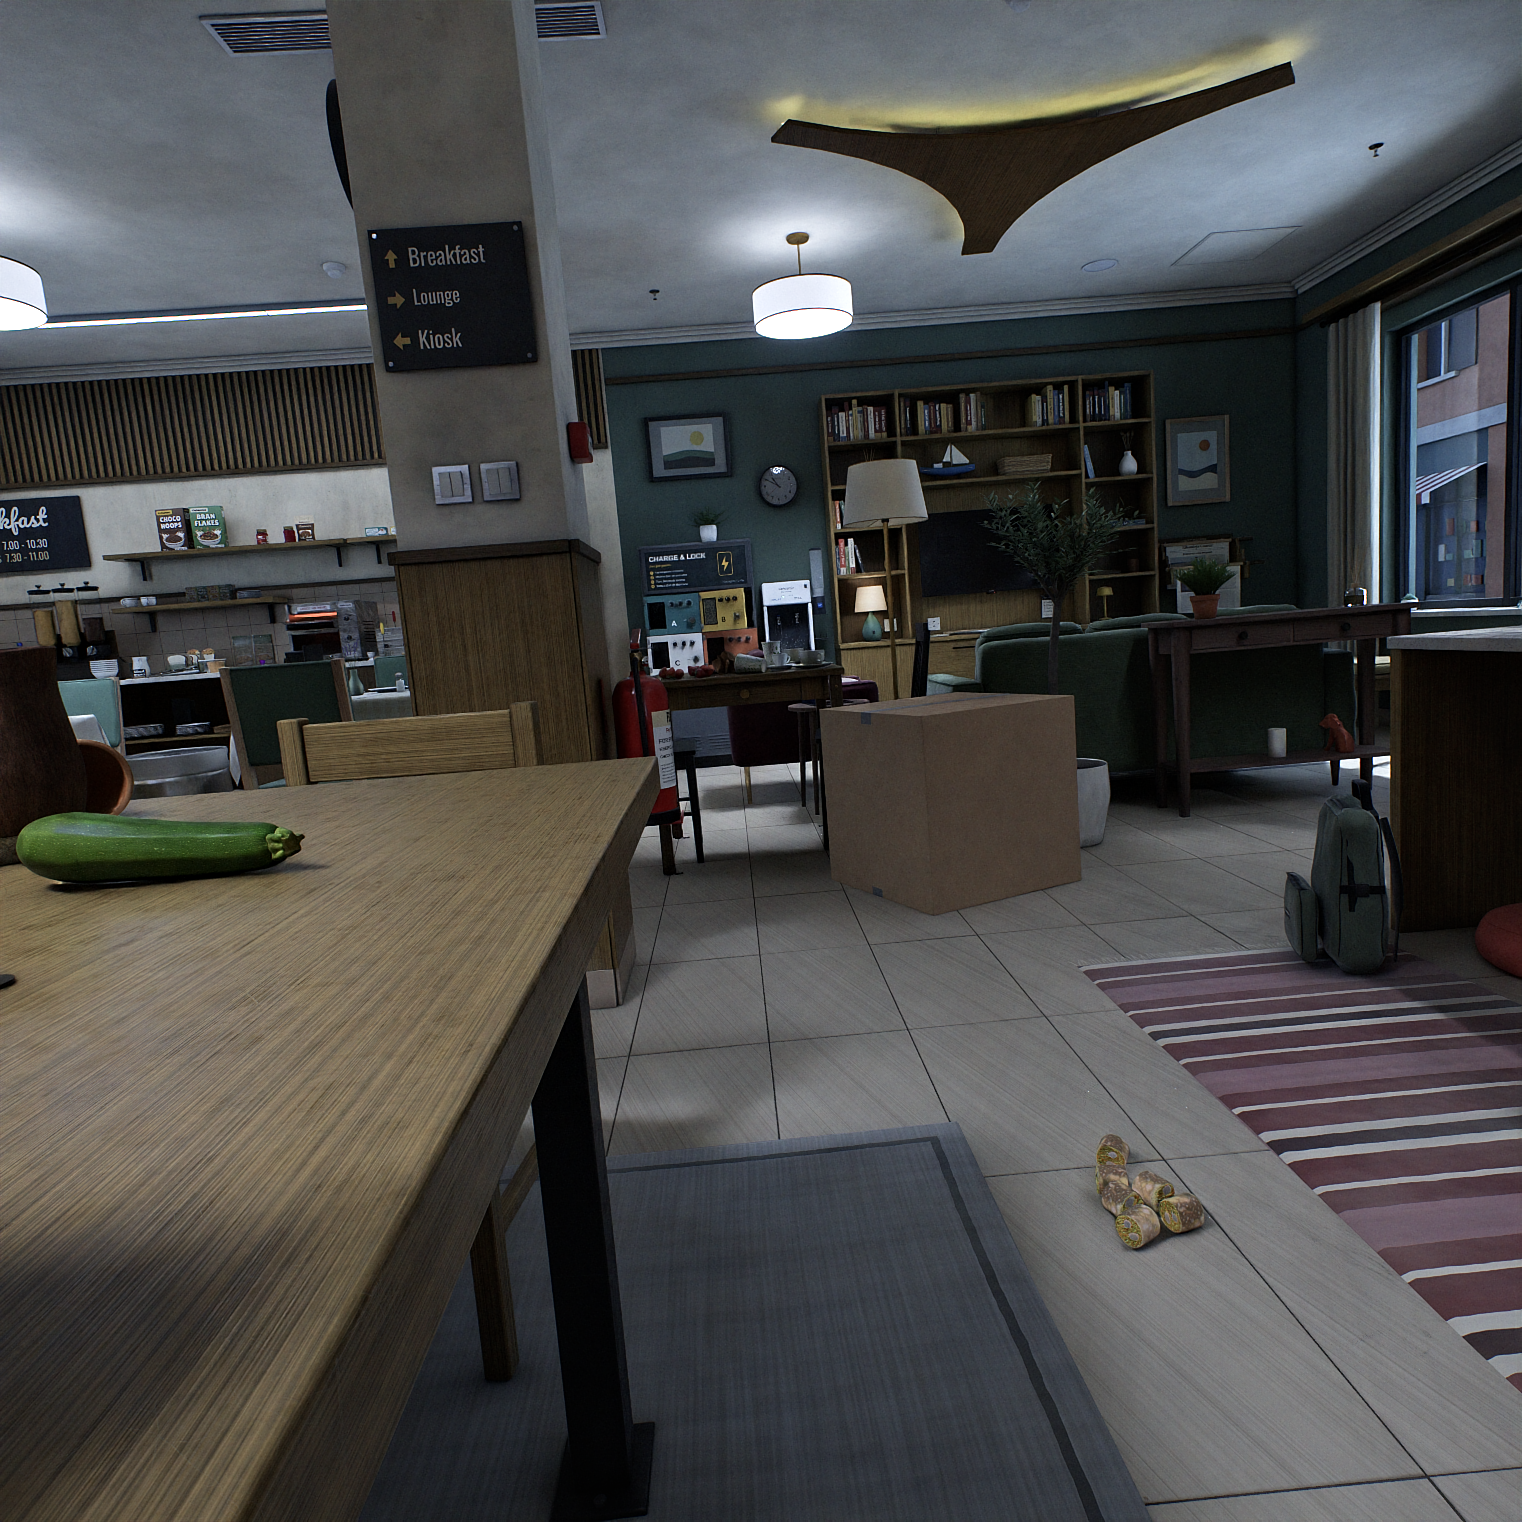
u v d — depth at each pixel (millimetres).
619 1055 2256
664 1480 1112
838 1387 1224
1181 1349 1250
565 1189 1052
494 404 2362
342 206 4614
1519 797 2609
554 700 2444
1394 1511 1019
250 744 3630
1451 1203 1492
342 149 2332
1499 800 2607
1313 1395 1166
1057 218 5428
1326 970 2413
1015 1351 1260
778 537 7043
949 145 4274
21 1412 212
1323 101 4386
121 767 1075
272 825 742
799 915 3232
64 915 659
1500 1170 1565
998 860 3204
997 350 6934
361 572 6945
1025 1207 1566
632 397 6880
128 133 3878
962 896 3149
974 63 3838
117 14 3190
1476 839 2618
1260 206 5513
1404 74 4219
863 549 7064
